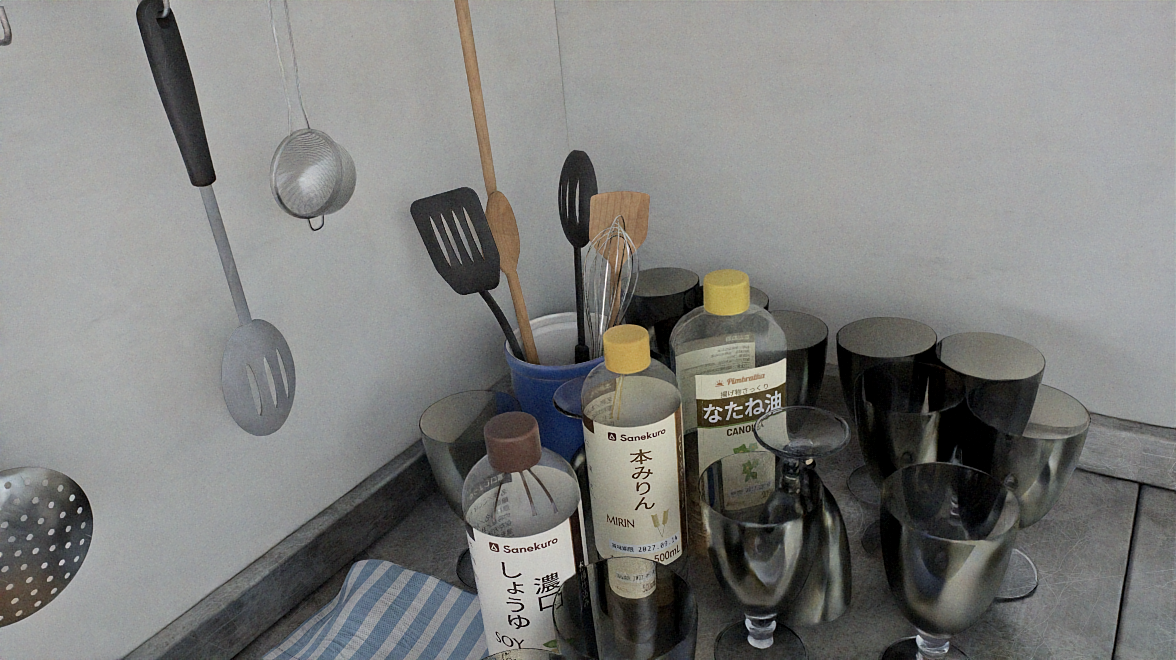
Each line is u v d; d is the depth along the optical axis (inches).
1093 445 34.05
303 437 32.07
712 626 29.29
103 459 25.85
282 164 29.30
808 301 39.24
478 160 37.50
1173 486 33.04
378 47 31.87
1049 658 26.85
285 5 25.89
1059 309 33.54
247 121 27.92
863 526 33.04
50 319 23.92
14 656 24.65
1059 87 30.49
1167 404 32.82
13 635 24.53
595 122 41.46
